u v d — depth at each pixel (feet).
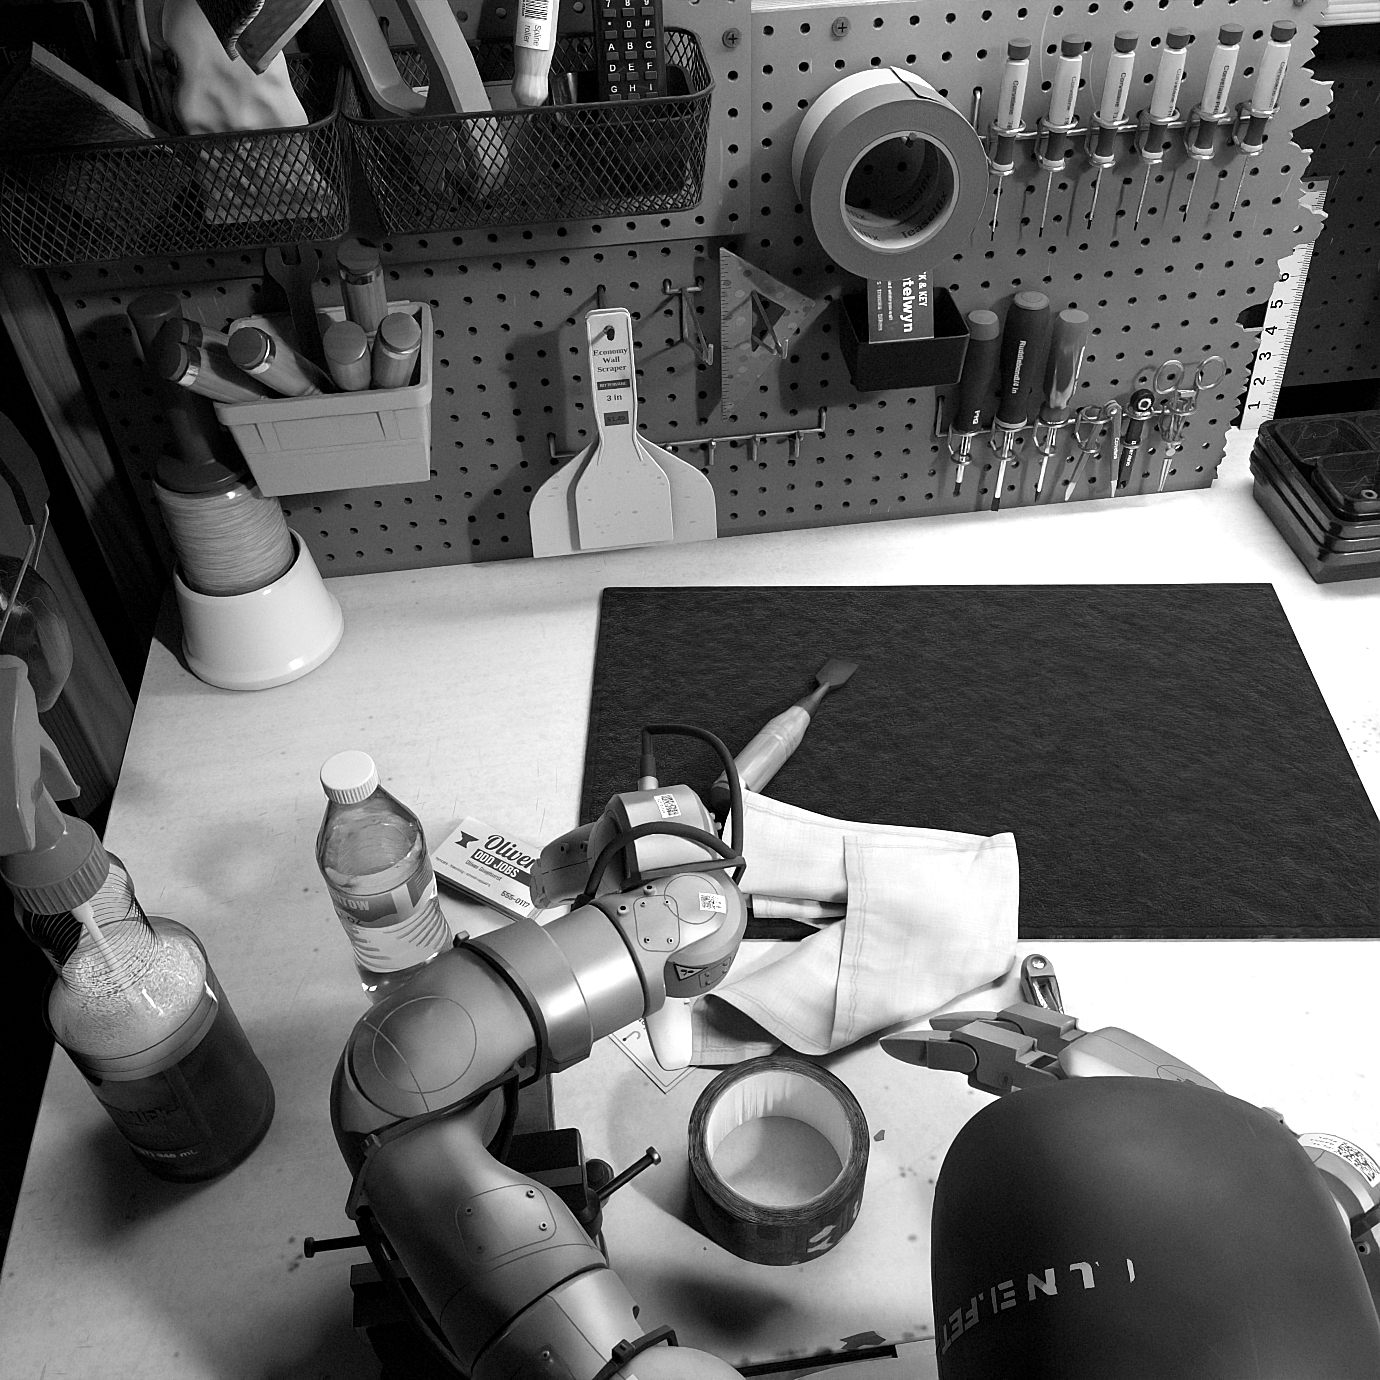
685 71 2.829
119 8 2.698
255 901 2.993
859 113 2.802
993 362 3.478
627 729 3.330
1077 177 3.253
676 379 3.505
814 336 3.469
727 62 2.934
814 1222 2.269
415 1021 1.817
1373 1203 1.854
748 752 3.113
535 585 3.765
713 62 2.930
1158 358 3.656
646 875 2.038
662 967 1.961
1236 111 3.191
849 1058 2.672
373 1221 1.783
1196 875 2.957
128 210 2.680
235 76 2.440
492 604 3.710
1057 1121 1.153
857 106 2.831
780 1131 2.564
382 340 2.781
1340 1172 1.876
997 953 2.784
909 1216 2.437
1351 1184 1.865
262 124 2.533
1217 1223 1.031
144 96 2.823
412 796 3.207
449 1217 1.659
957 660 3.477
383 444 3.088
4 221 2.614
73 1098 2.652
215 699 3.467
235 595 3.345
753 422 3.631
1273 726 3.277
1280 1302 0.988
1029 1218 1.078
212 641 3.403
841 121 2.834
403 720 3.393
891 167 3.174
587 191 2.782
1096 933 2.854
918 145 3.145
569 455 3.613
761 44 2.936
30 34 2.573
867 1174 2.497
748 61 2.939
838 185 2.891
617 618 3.633
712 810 3.132
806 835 3.026
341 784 2.348
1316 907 2.886
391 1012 1.835
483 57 2.835
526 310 3.311
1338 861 2.974
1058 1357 0.993
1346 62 3.535
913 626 3.577
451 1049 1.796
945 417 3.702
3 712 1.901
